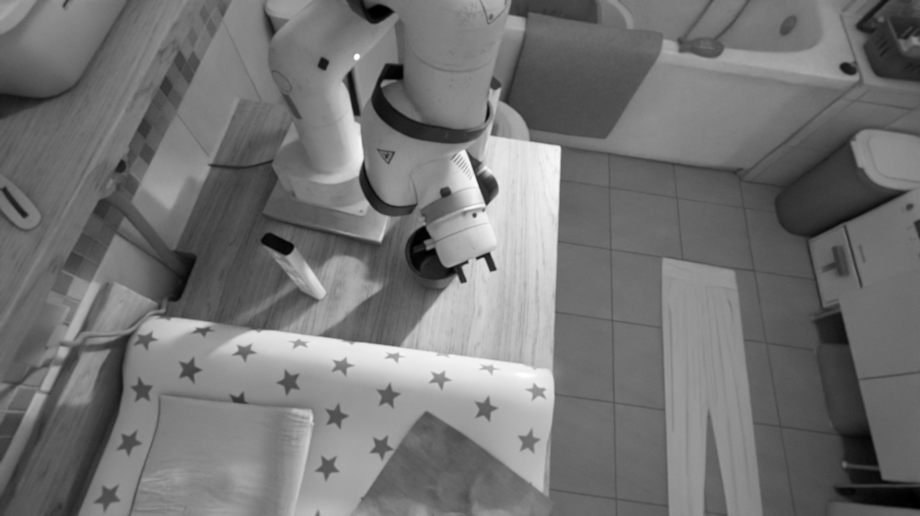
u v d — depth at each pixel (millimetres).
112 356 548
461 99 357
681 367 1553
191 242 669
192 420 535
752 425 1491
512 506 531
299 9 825
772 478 1431
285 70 461
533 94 1587
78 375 499
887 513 1214
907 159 1473
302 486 525
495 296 669
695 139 1727
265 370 533
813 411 1529
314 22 463
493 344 639
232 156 736
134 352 532
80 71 298
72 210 266
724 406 1509
